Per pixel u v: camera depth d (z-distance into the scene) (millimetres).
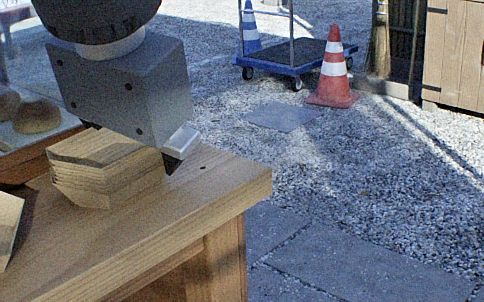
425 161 2457
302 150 2607
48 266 385
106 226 434
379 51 3317
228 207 486
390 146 2604
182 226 446
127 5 359
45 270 381
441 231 1930
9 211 437
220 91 3438
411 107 3080
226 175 509
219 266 548
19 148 481
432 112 2995
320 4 6242
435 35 2787
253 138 2755
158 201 469
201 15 5821
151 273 482
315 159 2514
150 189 489
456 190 2201
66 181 438
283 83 3543
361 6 6055
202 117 3032
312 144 2666
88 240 416
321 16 5586
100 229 431
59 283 367
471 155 2490
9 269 381
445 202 2114
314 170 2429
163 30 5179
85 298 385
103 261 392
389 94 3223
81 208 461
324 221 2030
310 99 3190
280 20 5420
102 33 370
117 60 405
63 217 448
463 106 2820
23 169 493
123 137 520
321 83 3148
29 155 490
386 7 3240
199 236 466
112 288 403
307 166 2482
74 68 430
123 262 406
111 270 398
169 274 681
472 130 2753
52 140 505
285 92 3376
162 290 709
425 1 3293
